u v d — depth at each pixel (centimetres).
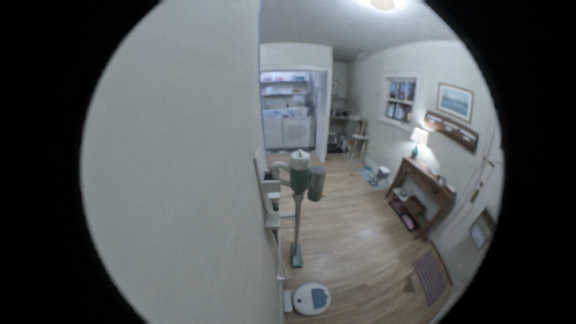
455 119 46.6
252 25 22.9
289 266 96.9
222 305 8.4
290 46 172.2
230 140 22.0
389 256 87.9
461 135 40.7
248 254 25.0
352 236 121.0
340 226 135.3
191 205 10.3
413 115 116.0
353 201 169.8
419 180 101.0
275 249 76.7
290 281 83.3
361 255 98.5
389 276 68.1
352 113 303.2
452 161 61.2
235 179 24.1
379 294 55.4
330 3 46.2
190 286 5.7
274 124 287.6
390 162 185.5
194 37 5.8
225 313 7.8
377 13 37.4
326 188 198.7
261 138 55.7
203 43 7.8
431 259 57.3
